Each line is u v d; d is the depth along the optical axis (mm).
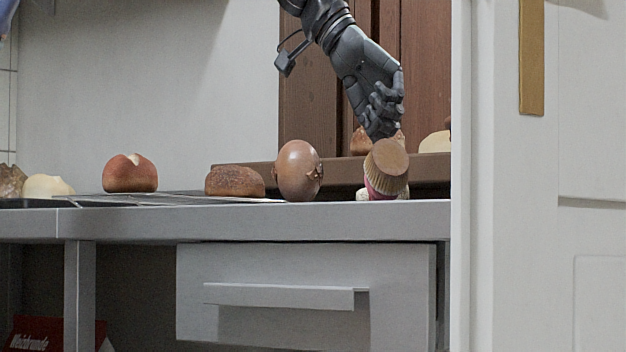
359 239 1981
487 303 1402
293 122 2948
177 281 2255
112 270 3316
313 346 2049
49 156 3501
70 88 3451
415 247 1926
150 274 3222
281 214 2084
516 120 1431
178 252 2255
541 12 1459
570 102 1501
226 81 3069
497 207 1406
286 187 2162
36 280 3523
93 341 2485
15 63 3603
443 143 2786
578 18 1515
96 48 3385
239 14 3048
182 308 2245
